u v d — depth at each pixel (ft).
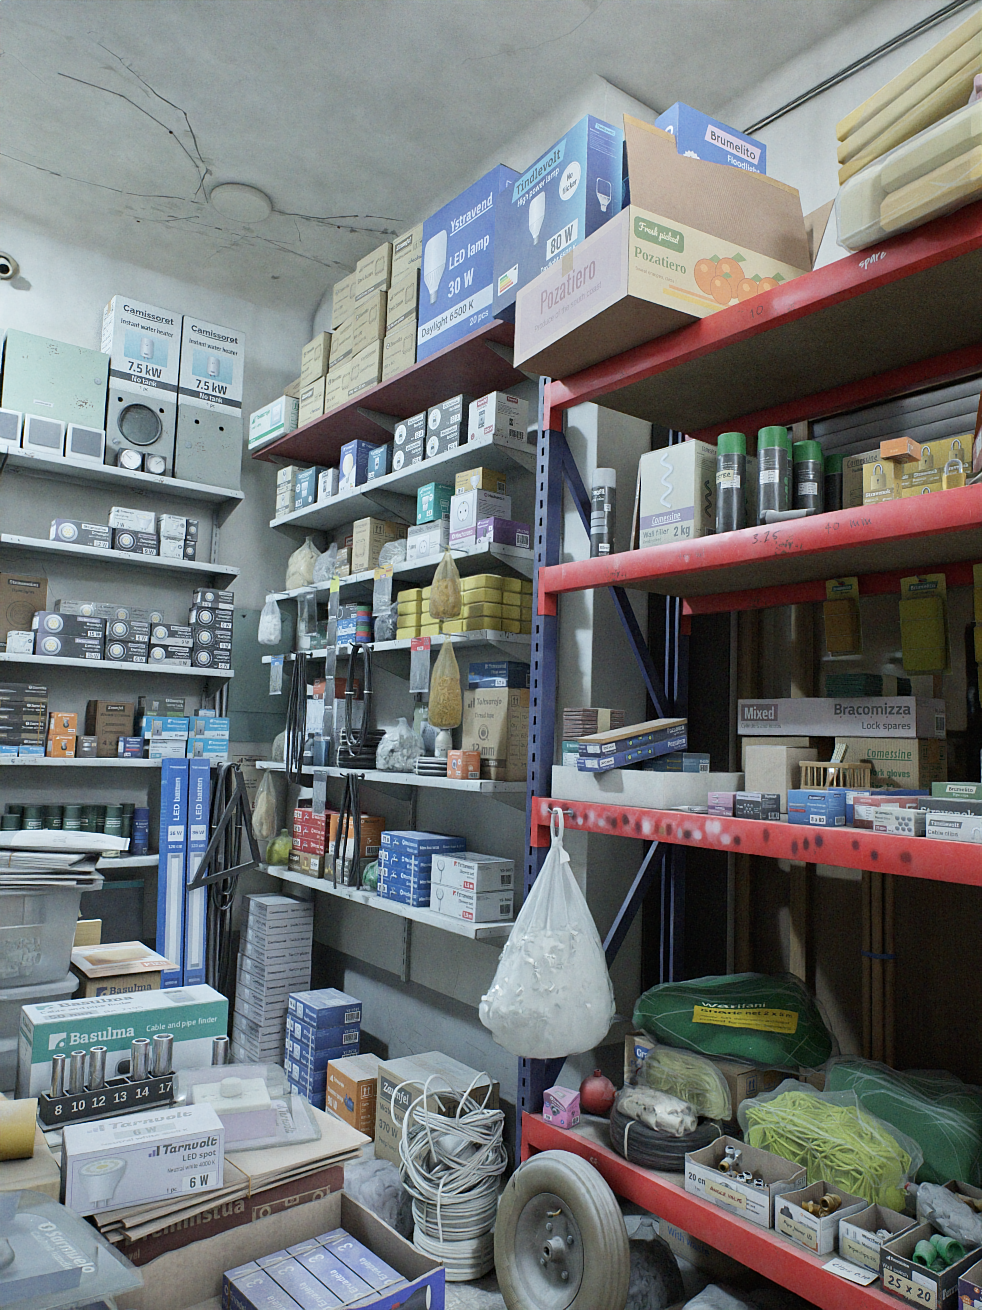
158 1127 3.209
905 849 5.579
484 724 9.842
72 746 12.115
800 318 7.033
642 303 7.014
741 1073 7.705
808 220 8.280
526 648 9.699
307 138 11.299
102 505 13.400
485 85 10.279
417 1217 8.087
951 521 5.523
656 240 7.042
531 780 8.381
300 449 13.573
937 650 7.206
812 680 9.327
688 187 7.309
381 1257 3.252
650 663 9.301
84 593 13.191
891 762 7.134
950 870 5.358
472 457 10.391
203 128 11.180
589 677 9.548
